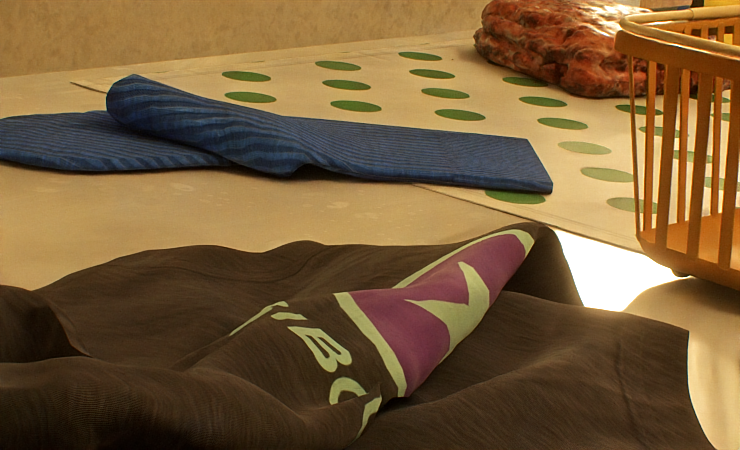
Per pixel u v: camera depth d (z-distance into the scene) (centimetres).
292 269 56.6
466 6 127.8
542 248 53.4
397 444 43.5
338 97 85.6
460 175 71.4
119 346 49.8
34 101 78.4
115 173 68.3
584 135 83.3
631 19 61.2
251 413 39.0
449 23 126.7
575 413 46.0
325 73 90.9
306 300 45.4
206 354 45.0
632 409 47.4
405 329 45.9
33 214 62.0
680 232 64.8
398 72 93.2
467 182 71.3
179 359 48.6
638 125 86.7
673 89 59.5
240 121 70.2
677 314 58.9
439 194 70.5
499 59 97.0
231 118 70.3
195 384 38.4
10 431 35.6
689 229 60.5
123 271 55.2
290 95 84.9
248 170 70.9
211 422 38.0
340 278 53.0
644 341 50.5
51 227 60.8
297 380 42.3
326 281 53.5
